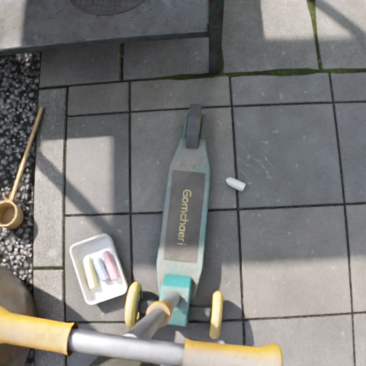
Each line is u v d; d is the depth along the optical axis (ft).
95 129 3.602
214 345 1.116
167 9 2.923
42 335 1.119
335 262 3.267
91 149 3.572
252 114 3.532
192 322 3.273
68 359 3.272
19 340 1.123
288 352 3.170
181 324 2.970
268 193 3.404
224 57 3.641
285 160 3.443
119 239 3.418
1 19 3.014
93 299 3.315
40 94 3.701
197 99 3.586
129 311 2.930
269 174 3.431
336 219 3.325
